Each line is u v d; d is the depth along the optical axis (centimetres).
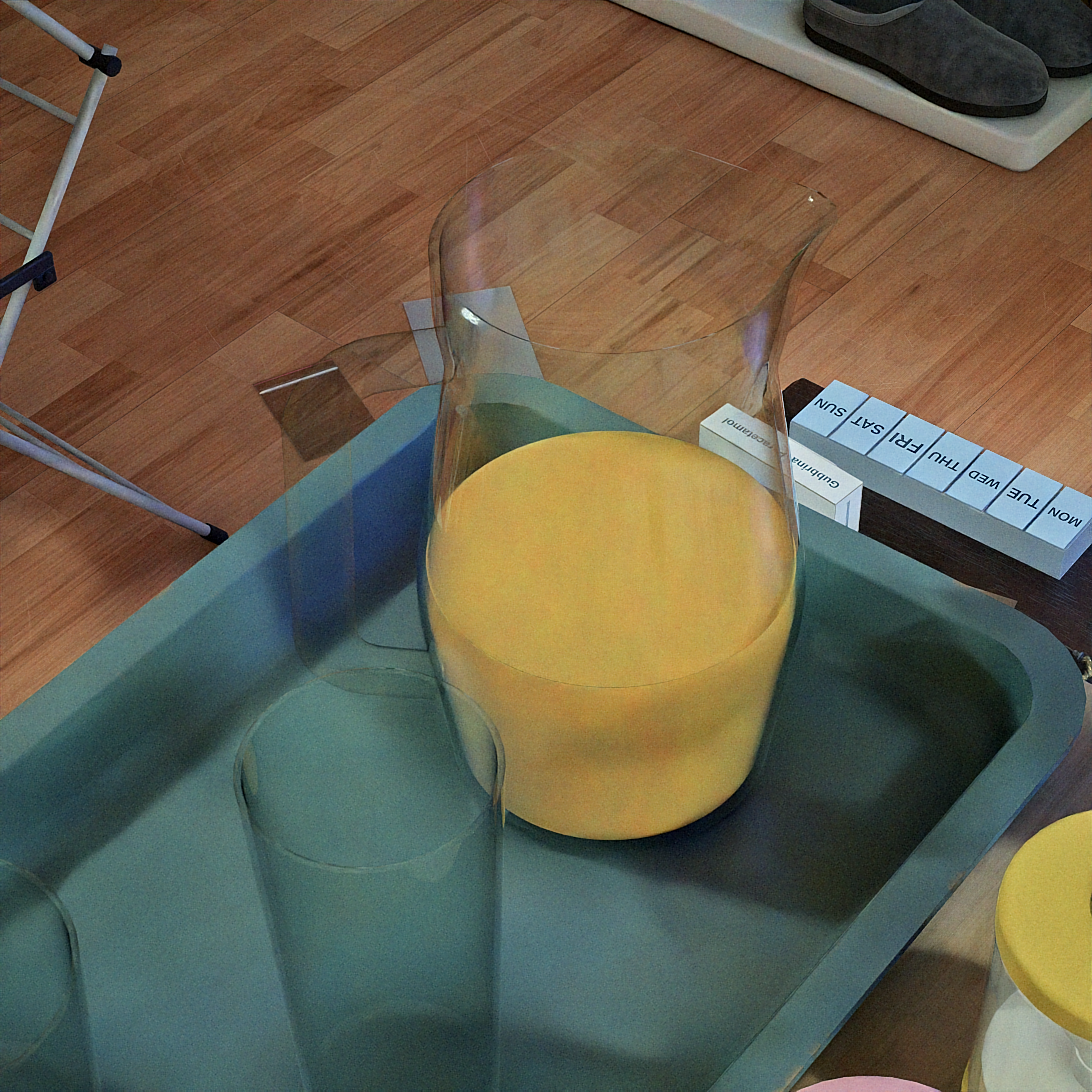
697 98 247.5
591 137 242.8
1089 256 227.3
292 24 259.2
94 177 239.4
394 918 74.8
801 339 219.1
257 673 82.3
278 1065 71.0
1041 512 128.4
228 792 78.6
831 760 79.2
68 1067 71.1
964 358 216.8
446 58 253.8
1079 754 79.8
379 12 260.6
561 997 72.6
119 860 76.7
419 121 245.4
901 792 78.1
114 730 78.6
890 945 69.9
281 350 219.3
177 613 80.2
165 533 202.2
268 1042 71.6
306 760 79.6
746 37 250.6
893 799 77.9
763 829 77.1
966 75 235.6
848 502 121.9
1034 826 77.6
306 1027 72.0
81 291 226.2
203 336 221.0
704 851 76.5
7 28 259.8
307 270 227.8
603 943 74.0
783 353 217.7
